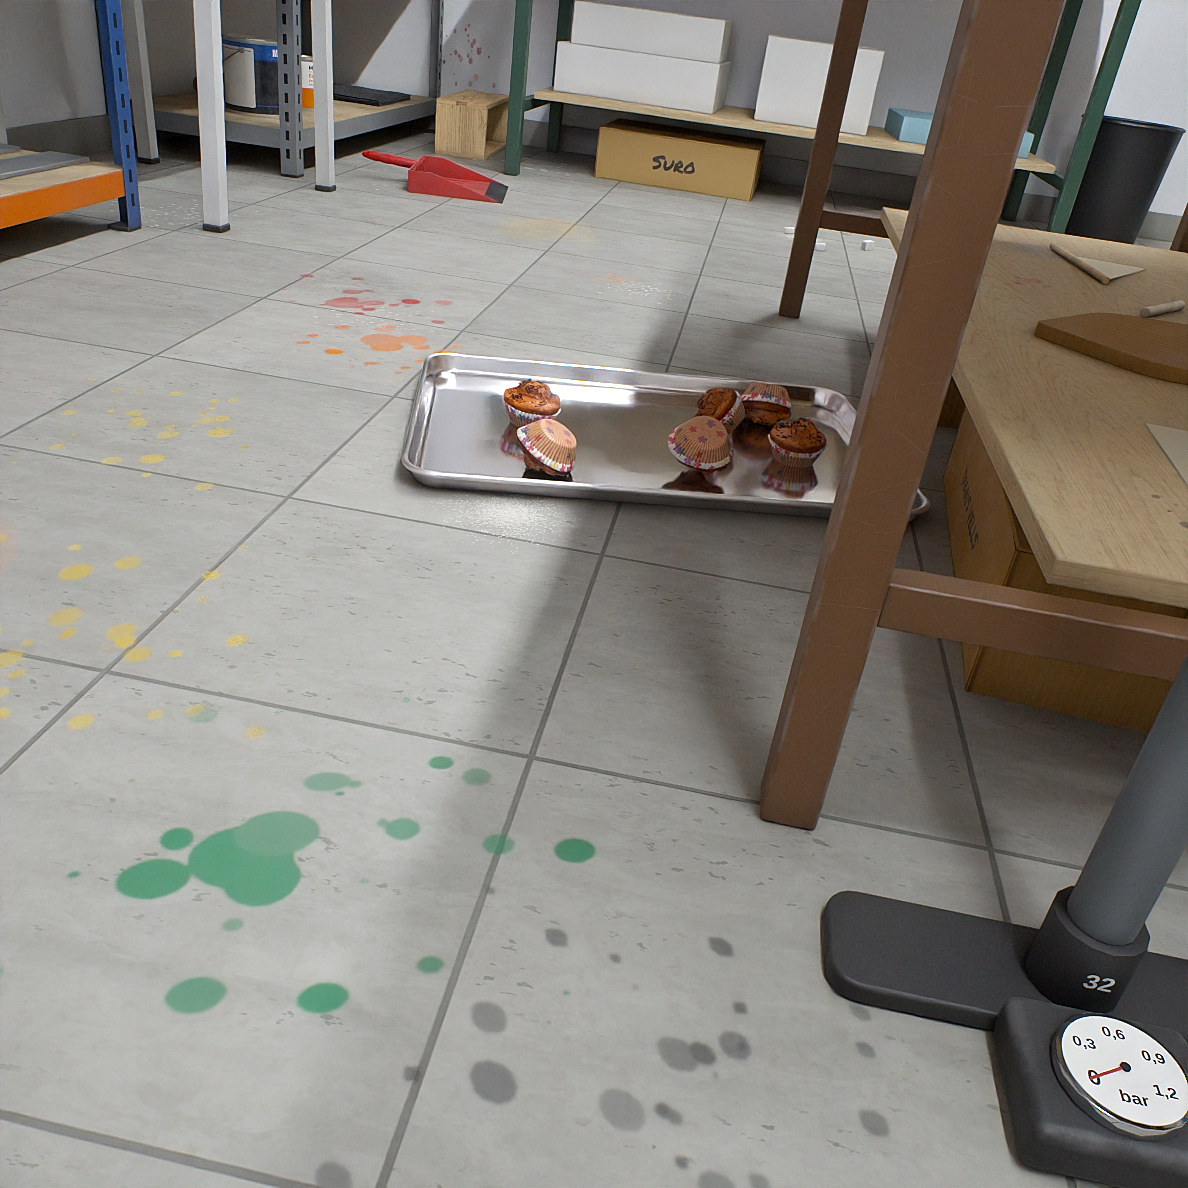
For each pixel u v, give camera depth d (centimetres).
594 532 98.1
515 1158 45.0
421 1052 48.9
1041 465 70.6
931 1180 46.4
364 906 56.0
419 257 183.8
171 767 63.6
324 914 55.2
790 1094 49.2
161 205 195.3
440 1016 50.7
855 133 275.3
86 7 221.6
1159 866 49.1
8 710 66.4
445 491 102.1
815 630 58.4
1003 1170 47.2
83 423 105.9
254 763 64.8
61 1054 46.7
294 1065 47.5
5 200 145.0
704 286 190.3
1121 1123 45.7
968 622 57.3
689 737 72.4
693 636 84.0
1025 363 93.2
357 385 124.7
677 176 283.7
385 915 55.7
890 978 54.2
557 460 105.8
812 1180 45.7
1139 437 78.5
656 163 283.1
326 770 65.0
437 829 61.7
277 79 239.7
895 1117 48.8
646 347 152.5
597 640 81.8
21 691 68.2
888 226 155.1
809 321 177.1
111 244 167.1
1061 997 53.5
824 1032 52.5
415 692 73.1
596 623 84.0
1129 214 284.6
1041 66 43.7
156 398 113.9
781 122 276.6
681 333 161.2
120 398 112.7
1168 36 287.5
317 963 52.5
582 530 98.2
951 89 44.8
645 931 56.8
